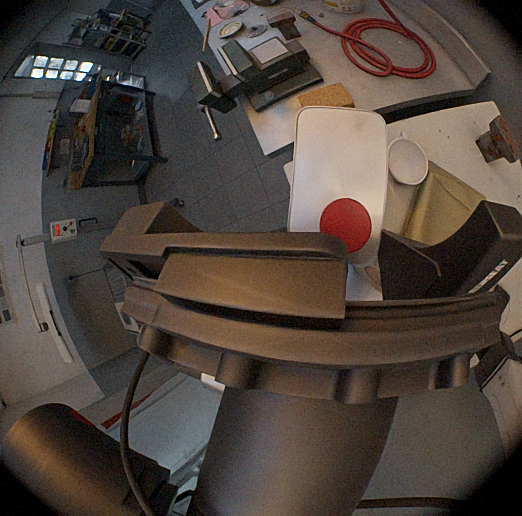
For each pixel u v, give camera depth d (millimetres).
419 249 58
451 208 188
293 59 267
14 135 542
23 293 684
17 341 485
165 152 1822
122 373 933
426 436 131
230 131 1438
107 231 1584
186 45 1469
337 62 285
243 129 1384
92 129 1052
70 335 975
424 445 113
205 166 1606
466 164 162
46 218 1009
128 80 2151
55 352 780
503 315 124
